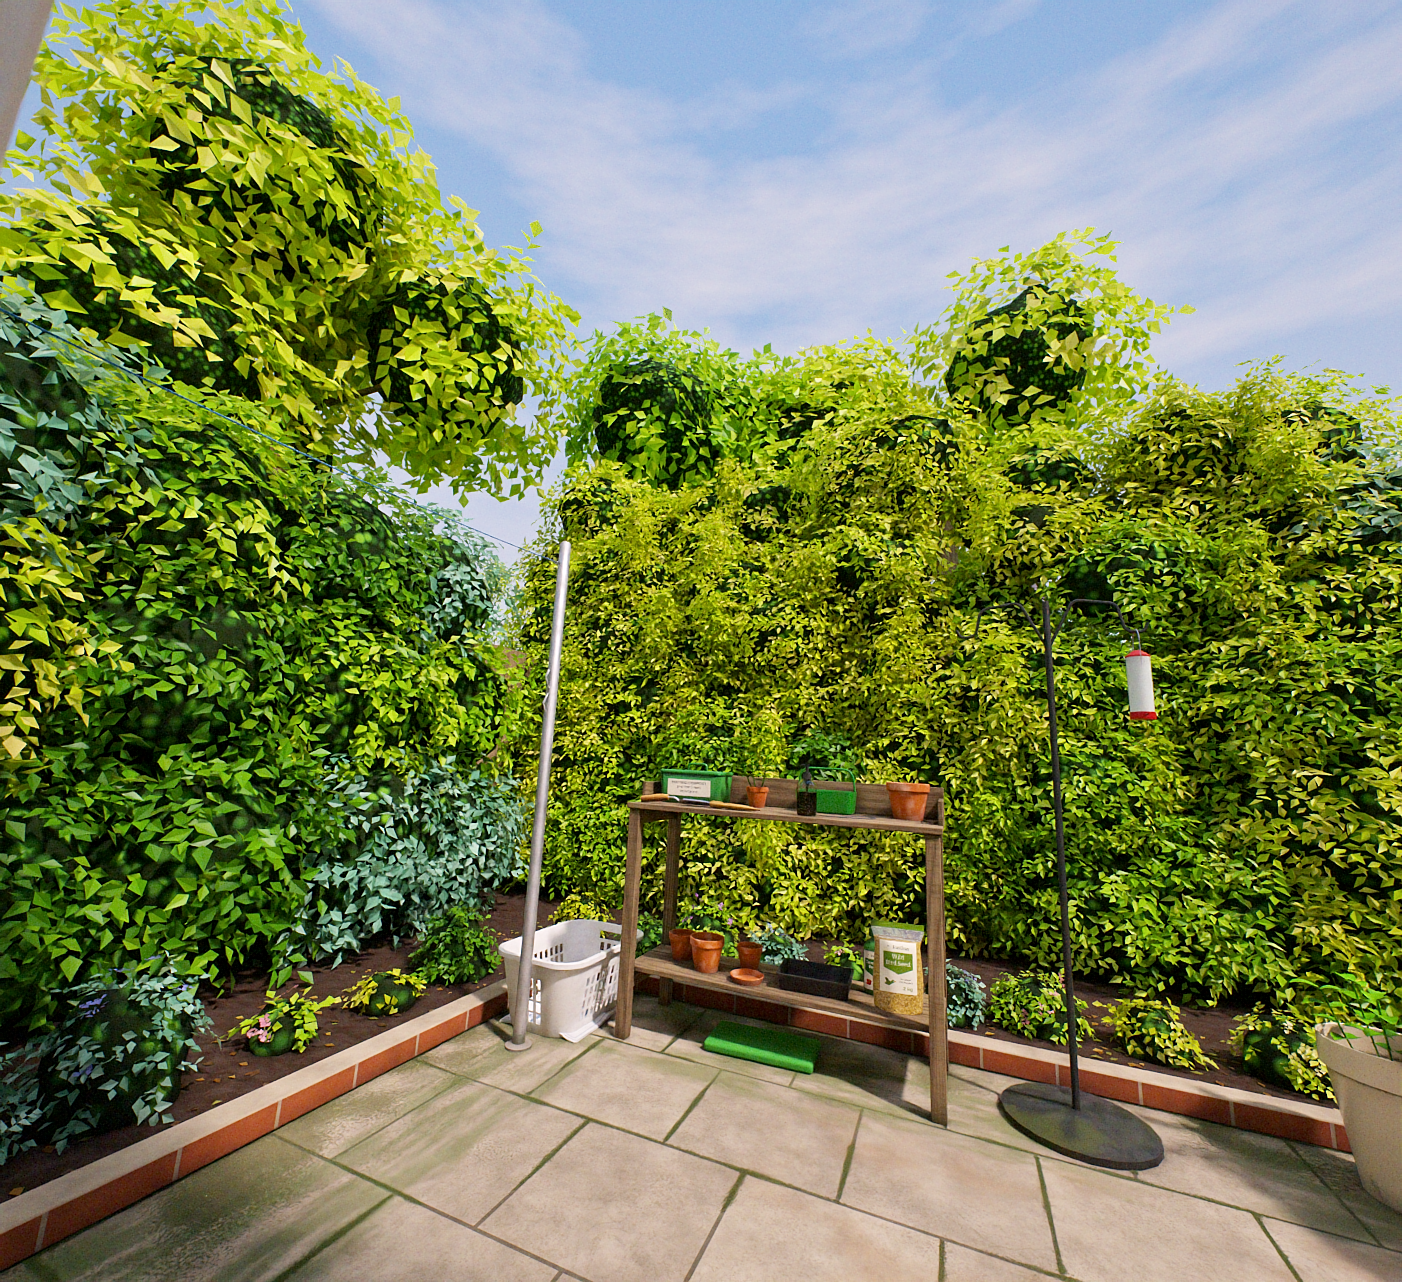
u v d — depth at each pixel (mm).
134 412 2209
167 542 2312
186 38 5080
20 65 249
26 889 1774
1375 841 2592
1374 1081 1487
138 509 2246
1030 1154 1611
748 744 3745
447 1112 1664
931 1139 1655
